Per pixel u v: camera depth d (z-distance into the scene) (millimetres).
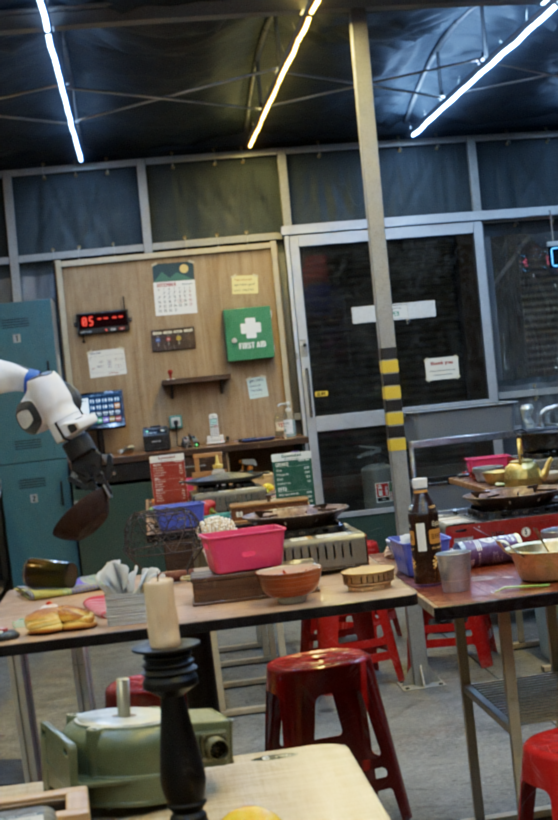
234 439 8916
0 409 8142
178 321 8790
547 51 7878
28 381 3743
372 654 6011
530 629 6991
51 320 8187
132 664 6959
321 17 6745
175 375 8804
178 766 1565
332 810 1744
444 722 5335
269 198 8965
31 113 7957
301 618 3222
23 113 7917
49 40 5441
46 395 3725
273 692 4172
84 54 7089
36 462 8210
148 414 8776
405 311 9111
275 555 3424
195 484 5903
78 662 4200
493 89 8537
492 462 6448
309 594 3413
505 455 6561
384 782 4179
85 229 8710
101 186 8707
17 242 8591
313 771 1925
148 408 8774
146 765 1782
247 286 8883
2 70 7086
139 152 8753
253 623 3196
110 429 8723
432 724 5320
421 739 5119
